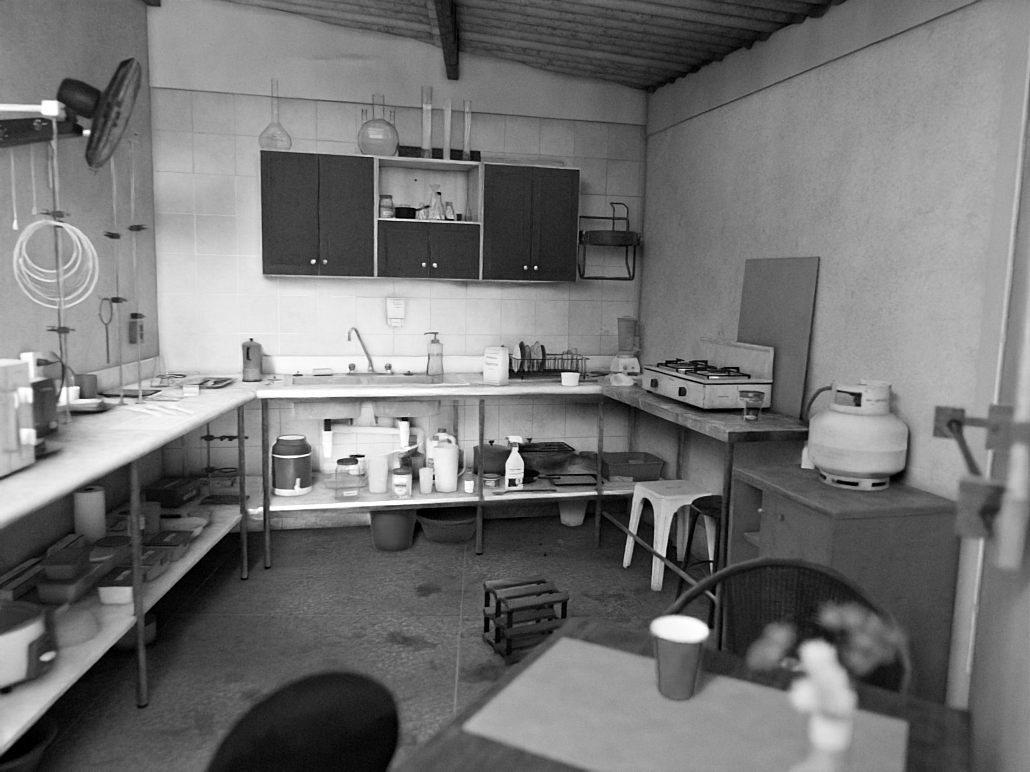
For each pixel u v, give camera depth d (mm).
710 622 3424
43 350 3191
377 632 3316
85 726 2580
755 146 3717
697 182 4263
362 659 3078
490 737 1286
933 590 2551
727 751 1255
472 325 4754
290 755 1157
